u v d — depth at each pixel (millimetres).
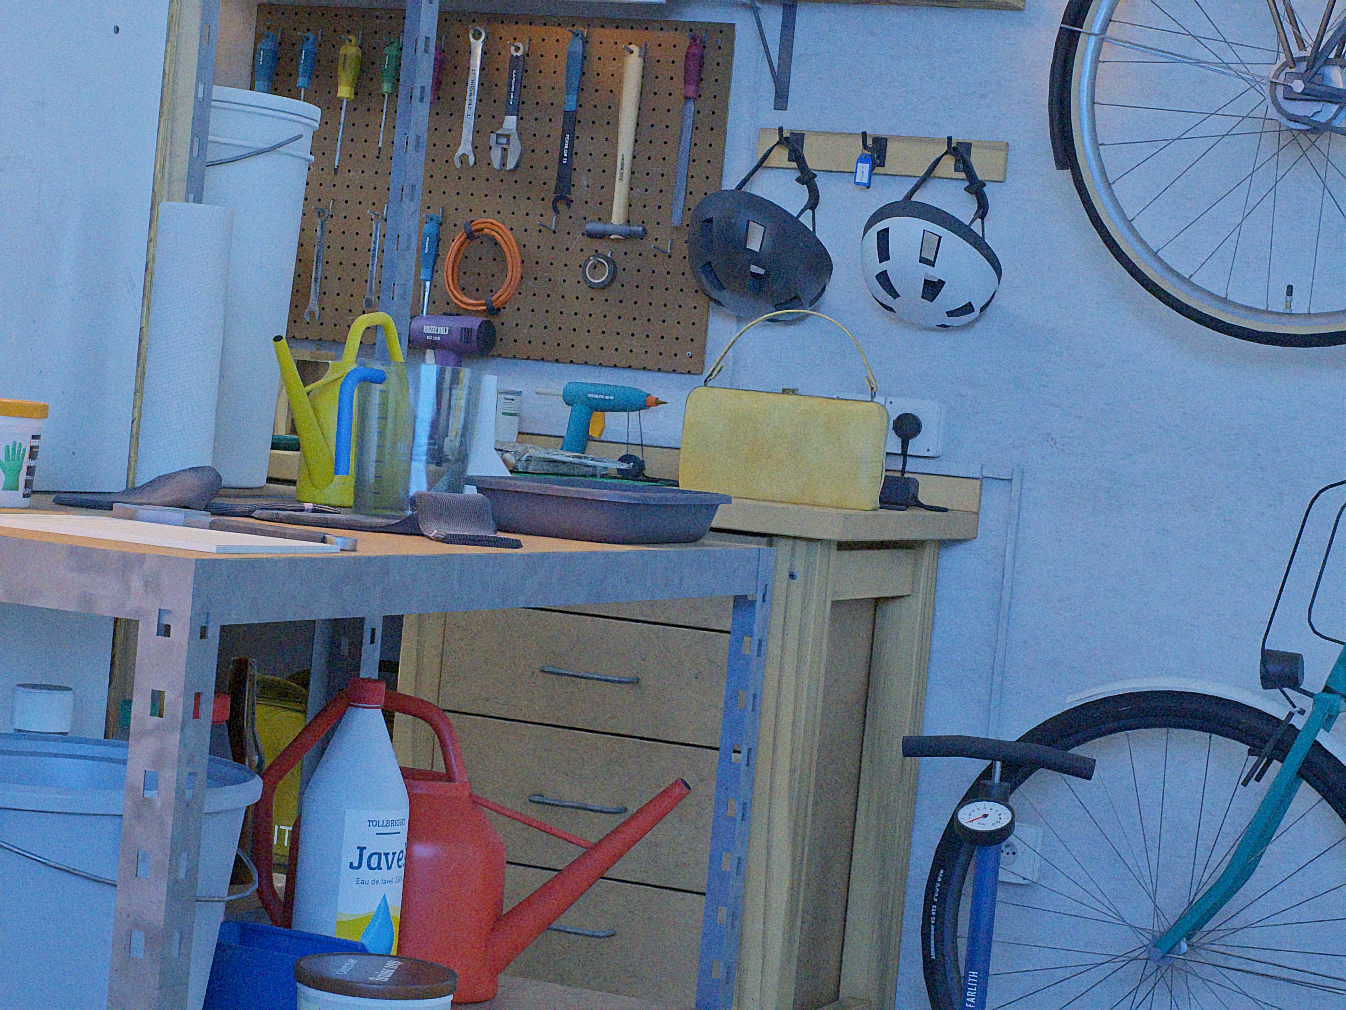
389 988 2271
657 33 4838
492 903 2757
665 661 4226
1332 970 4447
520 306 4929
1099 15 4252
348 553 2092
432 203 4991
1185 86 4536
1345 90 4071
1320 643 4456
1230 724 4122
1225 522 4511
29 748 2293
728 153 4817
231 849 2145
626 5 4885
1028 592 4627
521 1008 2754
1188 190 4534
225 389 2940
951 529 4528
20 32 2455
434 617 4375
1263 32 4492
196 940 2118
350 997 2273
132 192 2627
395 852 2638
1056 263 4612
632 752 4244
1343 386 4445
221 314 2532
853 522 4125
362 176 5041
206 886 2114
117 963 1904
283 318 3019
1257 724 4106
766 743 4179
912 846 4696
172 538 1983
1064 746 4219
